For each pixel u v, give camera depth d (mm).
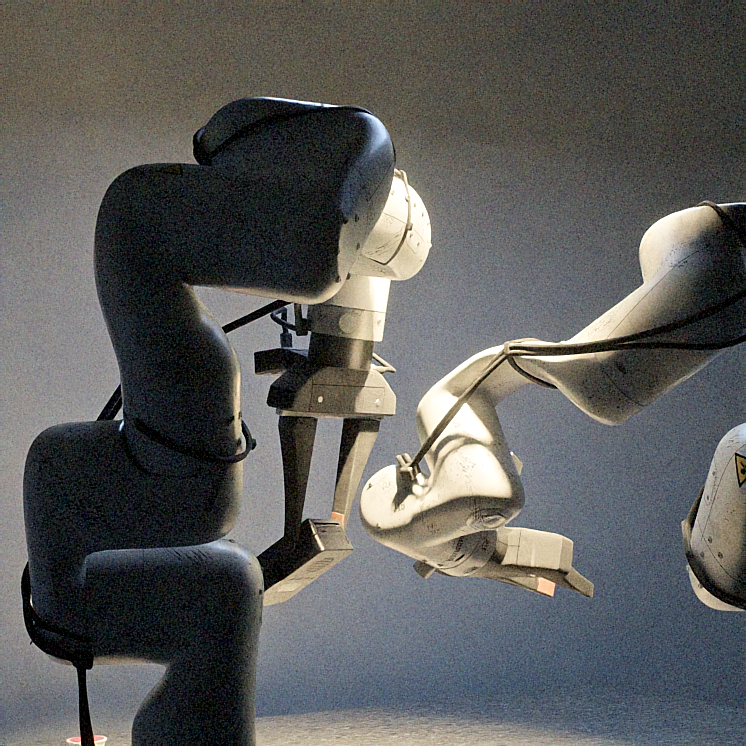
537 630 2877
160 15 2641
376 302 1505
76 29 2578
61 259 2544
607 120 3011
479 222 2878
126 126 2604
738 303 1267
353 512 2735
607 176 3003
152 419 1090
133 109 2611
